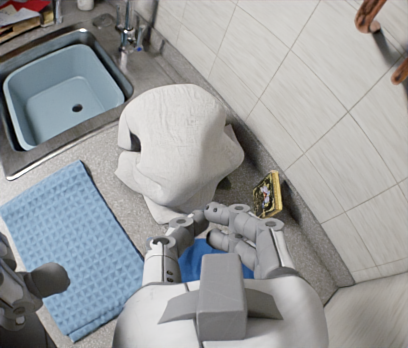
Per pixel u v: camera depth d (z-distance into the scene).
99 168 0.567
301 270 0.568
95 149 0.582
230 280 0.080
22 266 0.450
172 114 0.458
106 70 0.737
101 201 0.533
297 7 0.337
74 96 0.834
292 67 0.423
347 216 0.474
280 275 0.105
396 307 0.320
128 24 0.627
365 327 0.349
